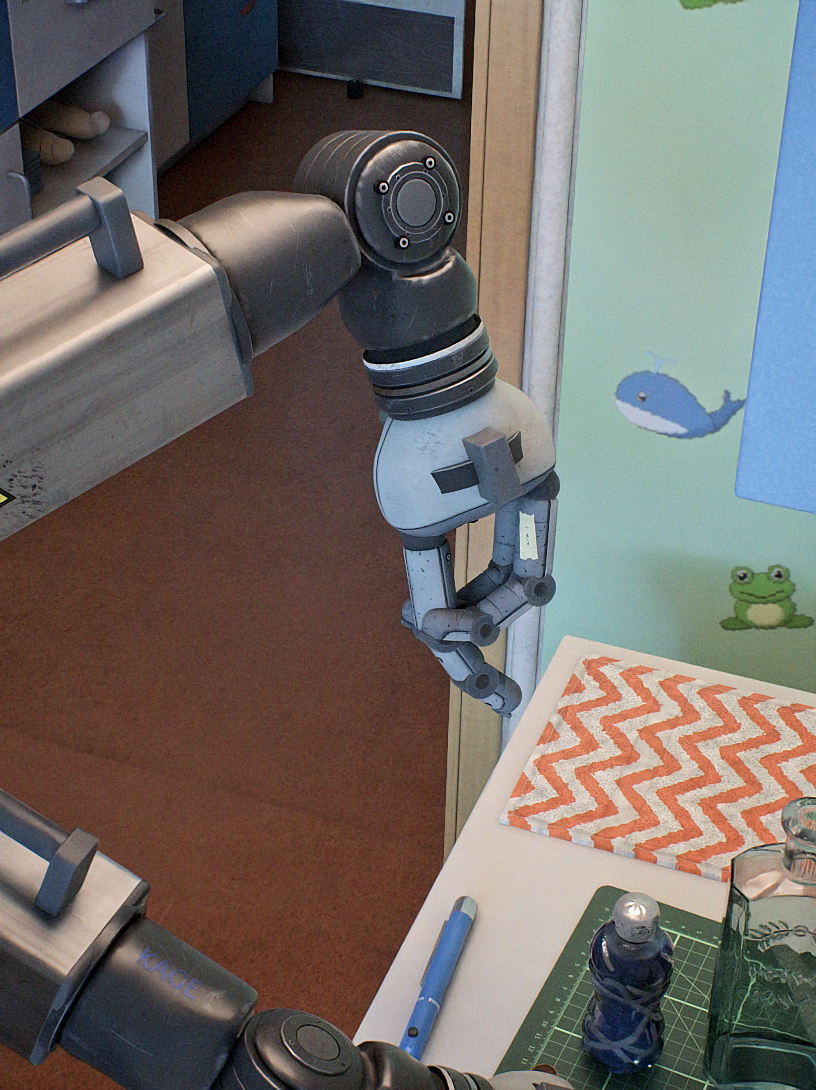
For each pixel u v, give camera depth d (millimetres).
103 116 3511
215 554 3021
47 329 790
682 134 1355
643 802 1266
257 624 2876
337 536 3067
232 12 4162
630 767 1294
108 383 798
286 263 836
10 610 2893
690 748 1311
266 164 4222
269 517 3107
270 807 2553
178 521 3093
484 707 2118
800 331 373
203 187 4120
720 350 1440
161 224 831
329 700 2736
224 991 859
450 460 911
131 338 795
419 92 4550
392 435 918
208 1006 851
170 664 2795
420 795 2578
